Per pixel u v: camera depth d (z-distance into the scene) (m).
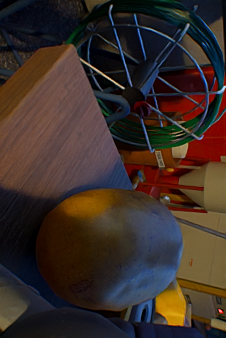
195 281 1.830
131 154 1.527
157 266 0.160
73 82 0.196
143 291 0.160
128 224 0.149
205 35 0.732
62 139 0.189
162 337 0.073
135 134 1.066
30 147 0.164
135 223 0.152
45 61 0.185
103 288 0.140
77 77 0.199
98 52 0.975
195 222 2.105
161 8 0.696
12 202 0.155
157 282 0.167
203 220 2.098
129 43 1.555
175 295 0.368
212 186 1.639
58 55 0.186
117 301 0.150
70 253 0.137
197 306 2.003
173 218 0.188
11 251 0.156
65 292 0.142
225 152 2.003
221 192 1.619
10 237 0.155
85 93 0.209
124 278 0.143
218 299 1.869
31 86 0.166
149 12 0.675
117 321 0.075
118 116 0.880
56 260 0.140
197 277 1.843
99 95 0.842
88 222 0.142
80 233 0.140
